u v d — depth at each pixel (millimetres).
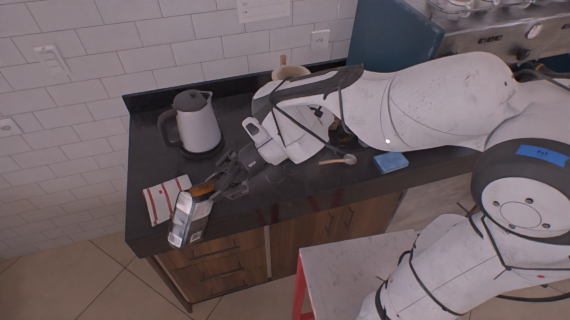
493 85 310
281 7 1210
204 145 1132
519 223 278
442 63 345
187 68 1289
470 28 887
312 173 1121
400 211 1467
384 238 973
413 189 1332
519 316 1643
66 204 1665
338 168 1136
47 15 1012
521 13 945
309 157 600
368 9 1155
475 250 418
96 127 1371
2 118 1220
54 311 1669
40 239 1814
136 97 1293
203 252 1206
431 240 564
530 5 983
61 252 1892
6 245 1768
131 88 1283
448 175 1254
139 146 1214
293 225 1256
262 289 1741
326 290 868
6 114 1214
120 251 1894
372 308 752
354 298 854
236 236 1188
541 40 1004
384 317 652
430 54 905
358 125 432
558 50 1062
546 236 276
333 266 914
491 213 300
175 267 1231
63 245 1916
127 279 1781
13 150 1338
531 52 1033
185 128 1077
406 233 984
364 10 1182
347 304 844
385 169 1102
